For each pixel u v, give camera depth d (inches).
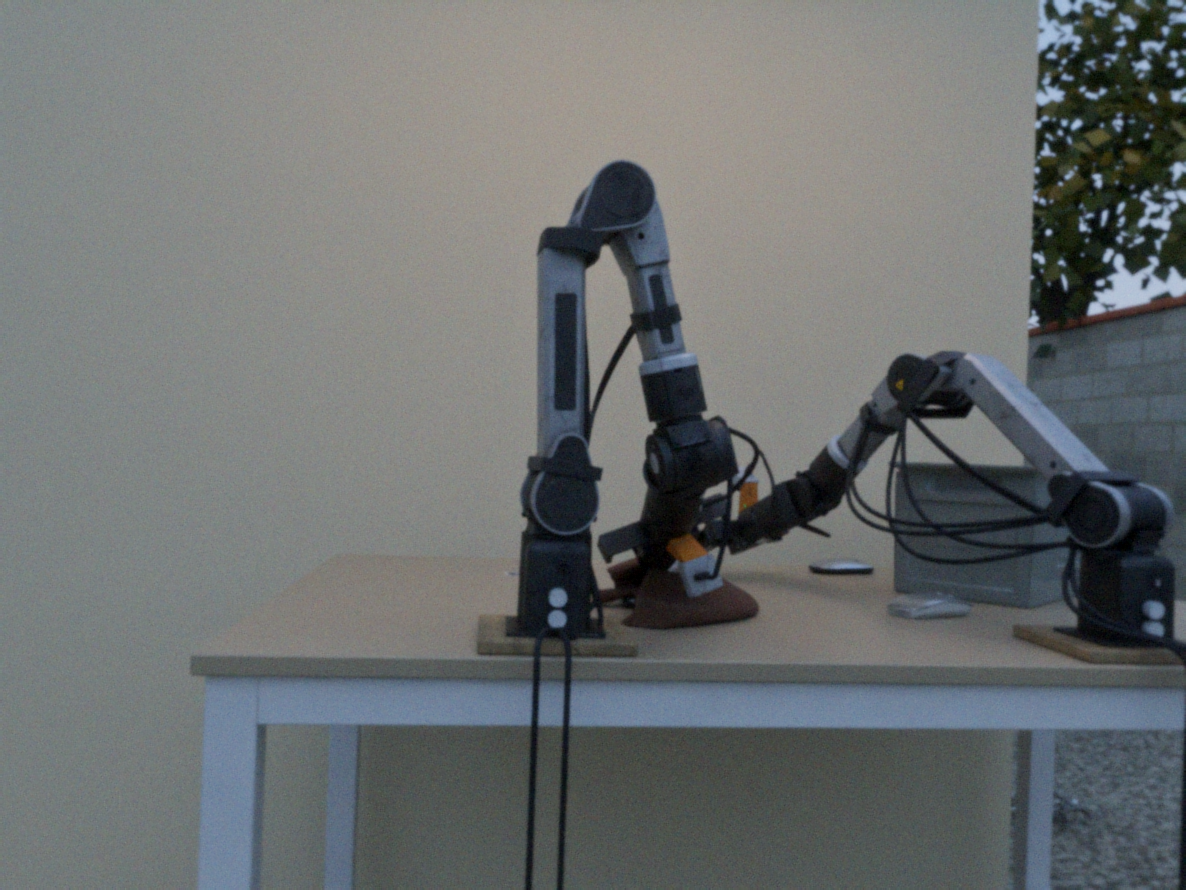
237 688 33.62
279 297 67.42
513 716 34.65
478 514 69.05
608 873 70.17
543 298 36.79
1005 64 73.66
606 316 70.10
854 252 72.28
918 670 35.87
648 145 70.45
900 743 72.75
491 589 50.75
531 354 69.47
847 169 72.21
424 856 68.63
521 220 69.38
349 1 67.95
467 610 43.94
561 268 36.63
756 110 71.39
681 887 70.81
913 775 72.88
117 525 66.18
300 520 67.60
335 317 67.86
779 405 71.62
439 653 34.60
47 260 65.63
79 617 65.90
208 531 66.88
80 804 65.92
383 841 68.30
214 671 33.16
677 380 37.46
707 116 70.96
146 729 66.42
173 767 66.63
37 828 65.60
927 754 73.00
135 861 66.35
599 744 70.09
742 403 71.29
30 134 65.49
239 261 67.10
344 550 67.96
